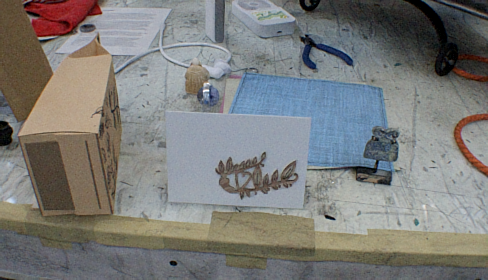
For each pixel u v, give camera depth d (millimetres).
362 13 1030
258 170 509
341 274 504
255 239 487
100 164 471
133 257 517
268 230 497
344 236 492
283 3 1065
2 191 536
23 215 504
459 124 652
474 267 484
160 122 661
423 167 589
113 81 579
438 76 795
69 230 498
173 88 739
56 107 487
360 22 985
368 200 538
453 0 709
